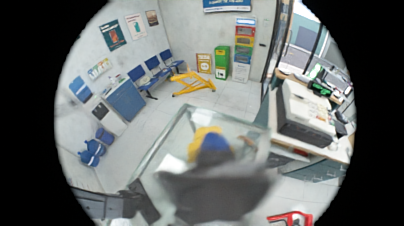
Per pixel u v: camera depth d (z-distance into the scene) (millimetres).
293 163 746
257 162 70
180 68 2991
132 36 1383
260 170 63
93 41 755
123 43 1295
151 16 1465
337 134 330
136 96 1742
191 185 67
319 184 696
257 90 2011
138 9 1112
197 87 2123
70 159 676
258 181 57
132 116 1781
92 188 726
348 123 320
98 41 840
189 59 2581
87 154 1149
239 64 1884
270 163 69
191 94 2127
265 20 1097
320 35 672
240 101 1841
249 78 2258
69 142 771
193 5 1327
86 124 1110
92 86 1080
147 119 1811
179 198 78
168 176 65
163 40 2145
